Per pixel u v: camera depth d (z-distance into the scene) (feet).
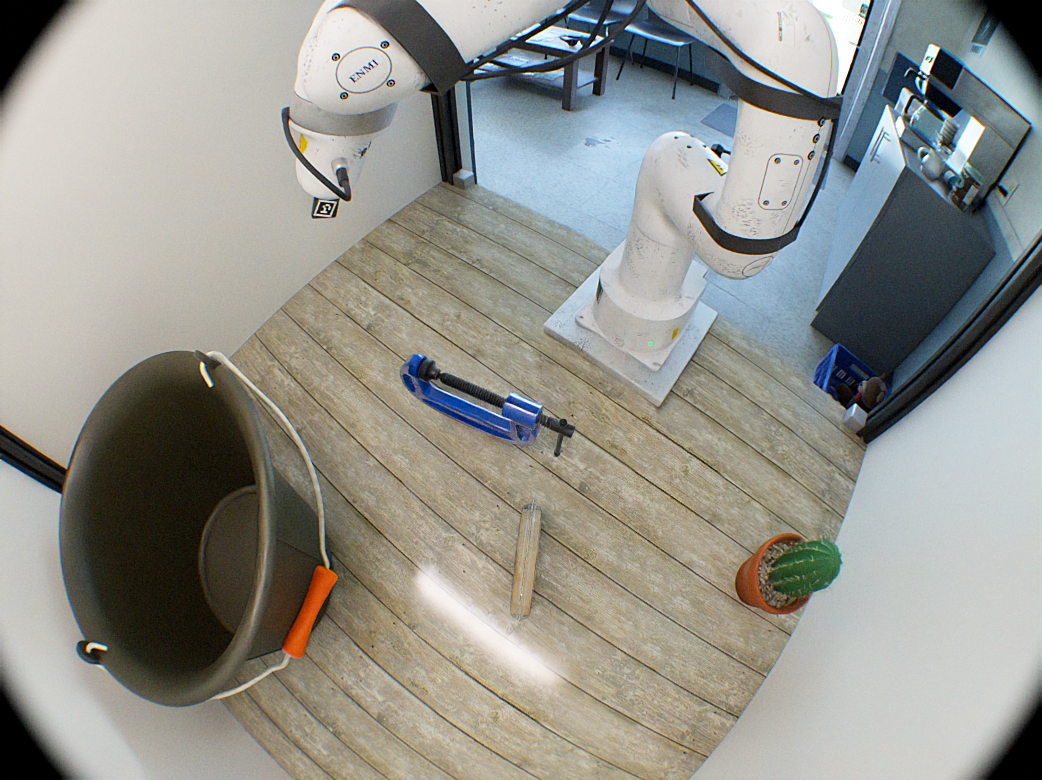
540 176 6.277
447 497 1.647
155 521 1.226
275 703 1.199
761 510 1.610
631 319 1.695
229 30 0.869
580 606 1.460
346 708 1.233
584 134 6.961
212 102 1.056
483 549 1.557
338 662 1.323
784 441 1.750
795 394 1.860
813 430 1.773
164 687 0.599
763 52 0.525
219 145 1.224
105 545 0.907
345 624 1.399
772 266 5.537
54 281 0.810
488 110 7.410
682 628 1.406
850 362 4.281
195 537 1.453
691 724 1.211
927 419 1.215
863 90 5.588
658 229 1.373
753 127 0.681
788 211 0.862
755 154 0.734
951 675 0.417
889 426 1.546
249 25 0.922
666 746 1.172
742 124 0.700
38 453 0.927
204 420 1.225
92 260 0.955
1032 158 1.382
